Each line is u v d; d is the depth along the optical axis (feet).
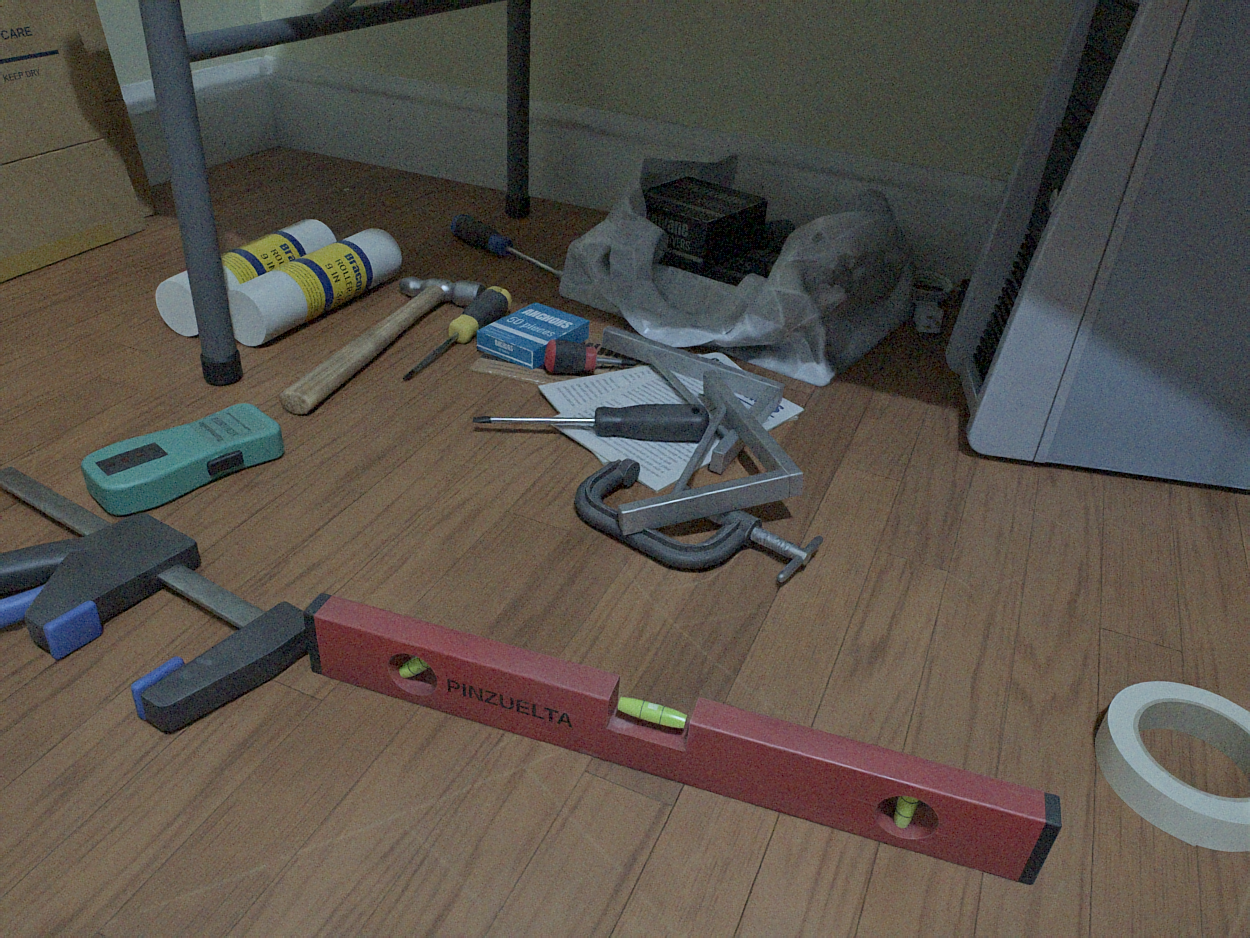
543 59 4.557
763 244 3.941
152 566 2.197
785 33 4.070
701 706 1.819
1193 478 2.889
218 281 2.901
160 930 1.558
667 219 3.629
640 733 1.856
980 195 4.021
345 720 1.955
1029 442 2.905
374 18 3.245
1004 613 2.368
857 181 4.199
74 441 2.744
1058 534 2.668
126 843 1.686
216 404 2.966
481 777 1.858
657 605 2.313
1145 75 2.338
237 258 3.427
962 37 3.810
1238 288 2.577
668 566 2.441
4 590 2.161
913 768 1.724
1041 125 2.938
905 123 4.050
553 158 4.725
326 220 4.396
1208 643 2.320
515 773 1.872
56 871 1.631
